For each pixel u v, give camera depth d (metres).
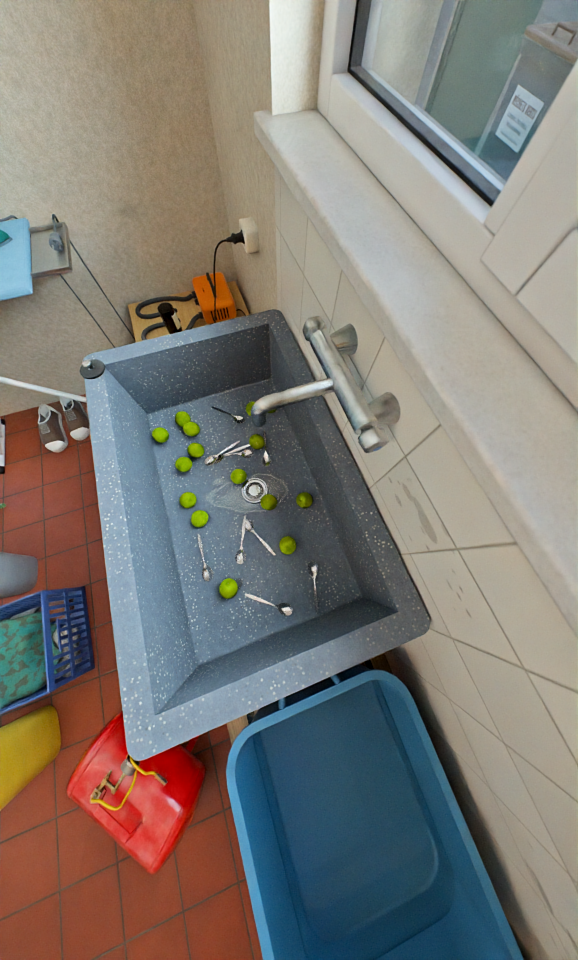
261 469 0.859
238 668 0.529
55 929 0.919
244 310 1.285
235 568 0.752
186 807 0.855
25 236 0.872
